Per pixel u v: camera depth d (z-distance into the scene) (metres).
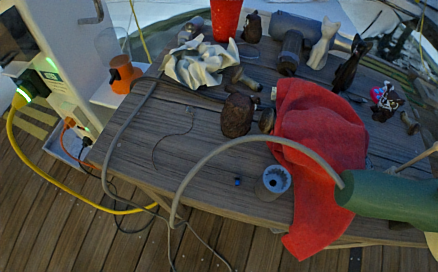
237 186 0.228
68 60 0.351
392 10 1.325
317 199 0.208
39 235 0.667
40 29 0.255
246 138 0.209
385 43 3.033
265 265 0.662
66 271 0.597
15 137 0.983
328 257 0.657
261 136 0.205
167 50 0.383
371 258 0.625
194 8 2.259
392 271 0.568
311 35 0.353
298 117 0.226
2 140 0.963
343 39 0.350
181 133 0.268
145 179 0.231
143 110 0.291
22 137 0.981
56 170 0.867
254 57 0.363
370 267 0.602
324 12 0.617
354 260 0.630
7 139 0.969
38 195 0.779
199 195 0.221
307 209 0.199
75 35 0.345
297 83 0.269
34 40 0.269
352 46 0.261
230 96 0.226
